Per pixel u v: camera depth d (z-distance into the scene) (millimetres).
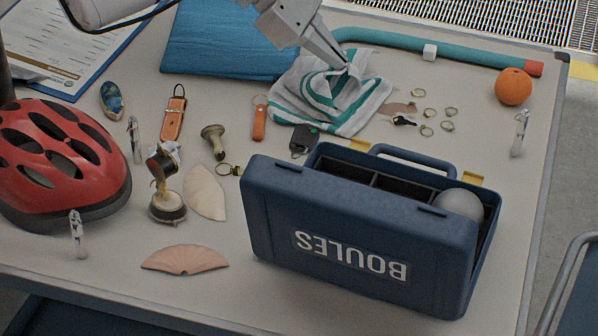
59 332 1615
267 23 1469
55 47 1665
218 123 1556
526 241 1408
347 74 1566
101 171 1364
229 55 1649
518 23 2913
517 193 1470
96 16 1474
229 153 1513
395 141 1537
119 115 1548
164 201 1406
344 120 1555
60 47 1665
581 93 2680
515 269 1374
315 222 1168
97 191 1363
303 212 1160
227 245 1392
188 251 1361
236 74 1620
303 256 1252
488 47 1695
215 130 1505
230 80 1624
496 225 1410
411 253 1142
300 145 1513
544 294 2226
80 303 1350
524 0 2974
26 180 1355
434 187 1430
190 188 1447
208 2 1744
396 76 1640
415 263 1157
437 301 1210
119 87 1608
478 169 1501
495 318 1318
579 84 2705
